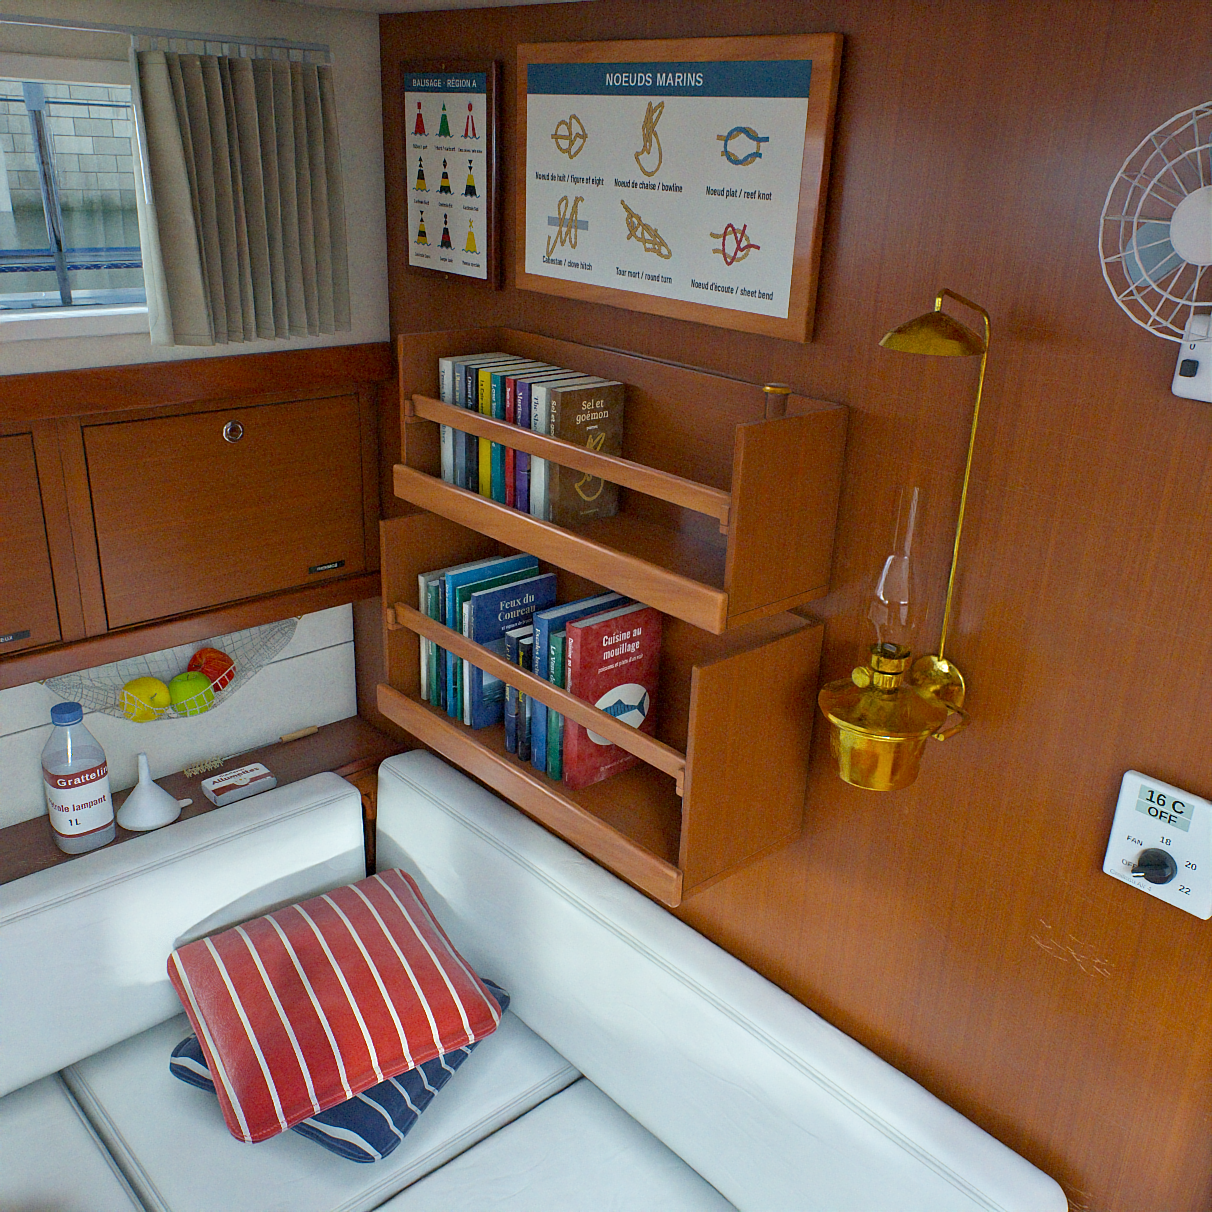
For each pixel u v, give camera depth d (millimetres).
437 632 1677
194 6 1626
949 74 1150
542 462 1536
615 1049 1734
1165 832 1136
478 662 1616
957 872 1356
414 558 1757
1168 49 1003
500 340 1738
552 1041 1855
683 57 1356
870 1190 1404
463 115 1675
